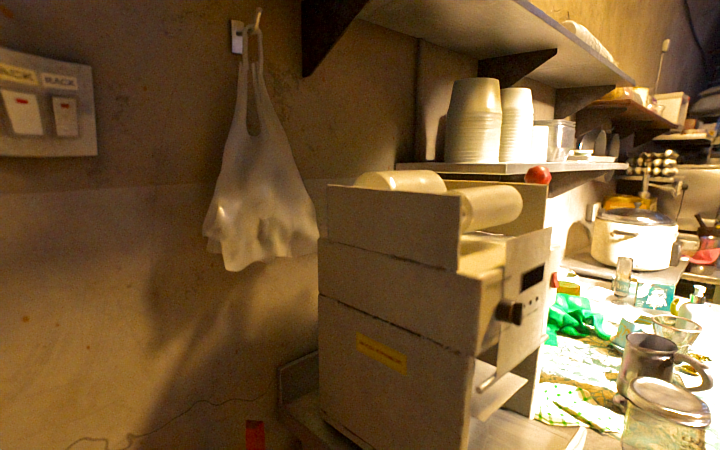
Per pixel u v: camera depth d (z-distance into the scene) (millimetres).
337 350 635
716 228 2348
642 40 2388
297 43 672
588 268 1626
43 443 496
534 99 1354
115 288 530
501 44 913
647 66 2598
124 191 521
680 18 2985
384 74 829
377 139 843
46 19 438
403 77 872
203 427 654
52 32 441
